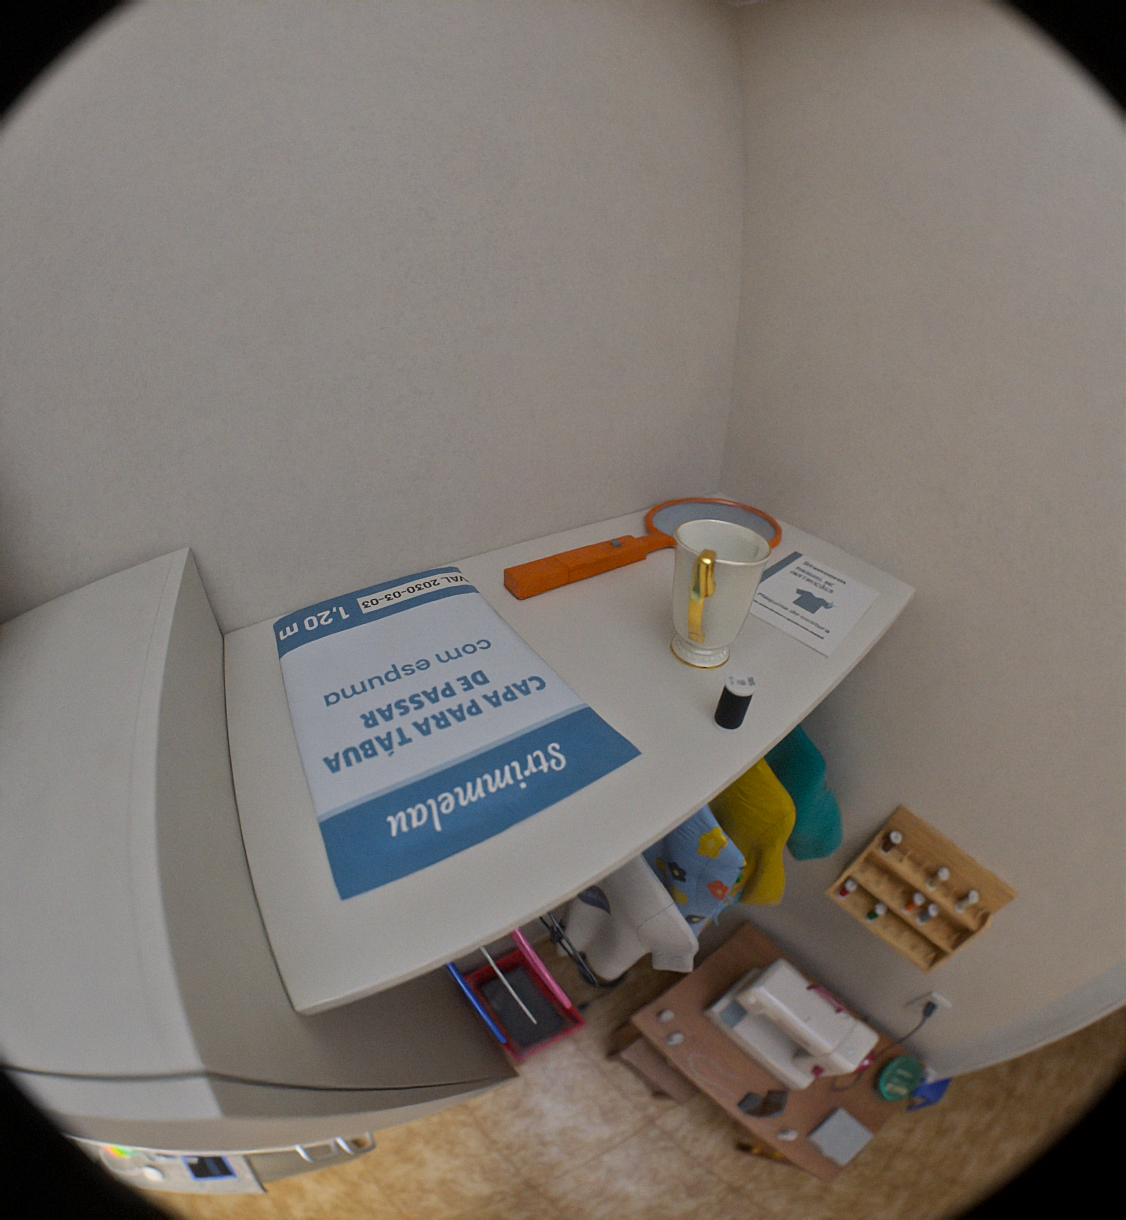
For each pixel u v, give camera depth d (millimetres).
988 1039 358
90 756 150
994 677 475
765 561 359
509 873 254
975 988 445
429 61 243
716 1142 742
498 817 288
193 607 336
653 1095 958
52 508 251
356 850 250
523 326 495
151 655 229
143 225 194
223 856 195
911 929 602
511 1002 1277
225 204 238
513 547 628
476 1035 834
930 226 346
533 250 449
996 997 387
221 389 335
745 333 685
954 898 523
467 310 448
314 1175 450
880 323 486
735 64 386
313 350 375
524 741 337
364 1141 681
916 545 557
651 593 539
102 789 137
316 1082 110
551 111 348
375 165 300
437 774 305
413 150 310
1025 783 427
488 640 422
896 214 377
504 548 625
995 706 477
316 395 400
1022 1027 287
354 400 427
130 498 314
